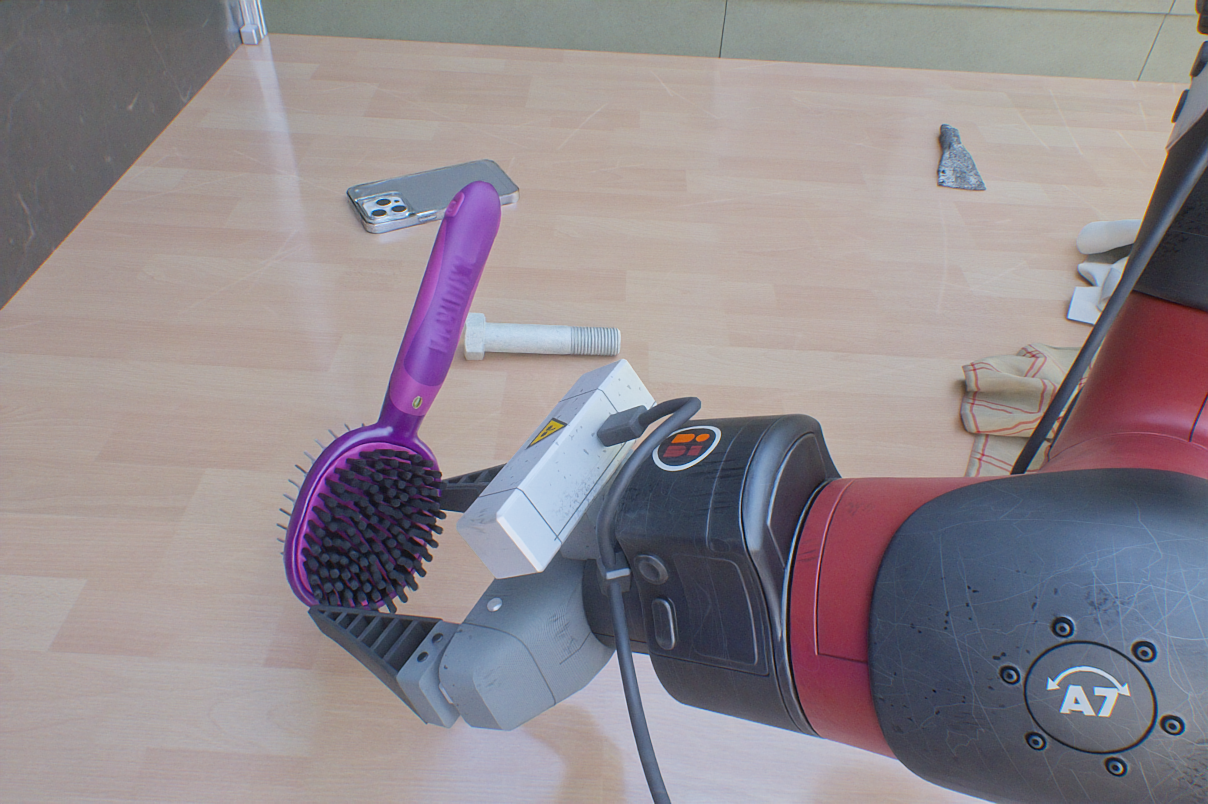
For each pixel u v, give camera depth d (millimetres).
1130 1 1763
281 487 558
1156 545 211
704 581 265
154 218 787
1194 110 313
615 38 1801
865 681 240
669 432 275
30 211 709
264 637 478
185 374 634
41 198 722
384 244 770
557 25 1784
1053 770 215
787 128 977
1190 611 201
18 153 691
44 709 443
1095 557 213
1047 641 211
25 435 583
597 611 316
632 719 265
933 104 1041
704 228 812
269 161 873
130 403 609
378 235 781
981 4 1762
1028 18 1788
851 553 249
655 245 787
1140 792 208
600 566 283
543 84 1039
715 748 442
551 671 314
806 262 776
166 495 549
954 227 831
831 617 246
